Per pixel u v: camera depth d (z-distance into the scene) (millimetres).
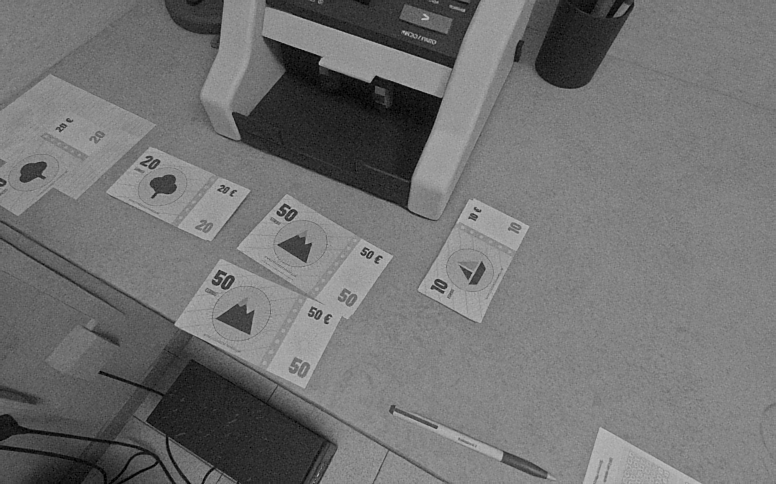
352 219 450
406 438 352
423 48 391
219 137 496
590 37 488
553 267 432
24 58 510
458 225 445
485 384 375
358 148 457
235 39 432
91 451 956
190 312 394
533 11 595
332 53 422
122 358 929
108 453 1008
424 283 411
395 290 414
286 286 412
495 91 455
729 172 500
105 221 438
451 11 385
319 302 405
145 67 546
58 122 496
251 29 426
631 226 459
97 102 515
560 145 510
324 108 483
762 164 507
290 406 1072
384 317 401
